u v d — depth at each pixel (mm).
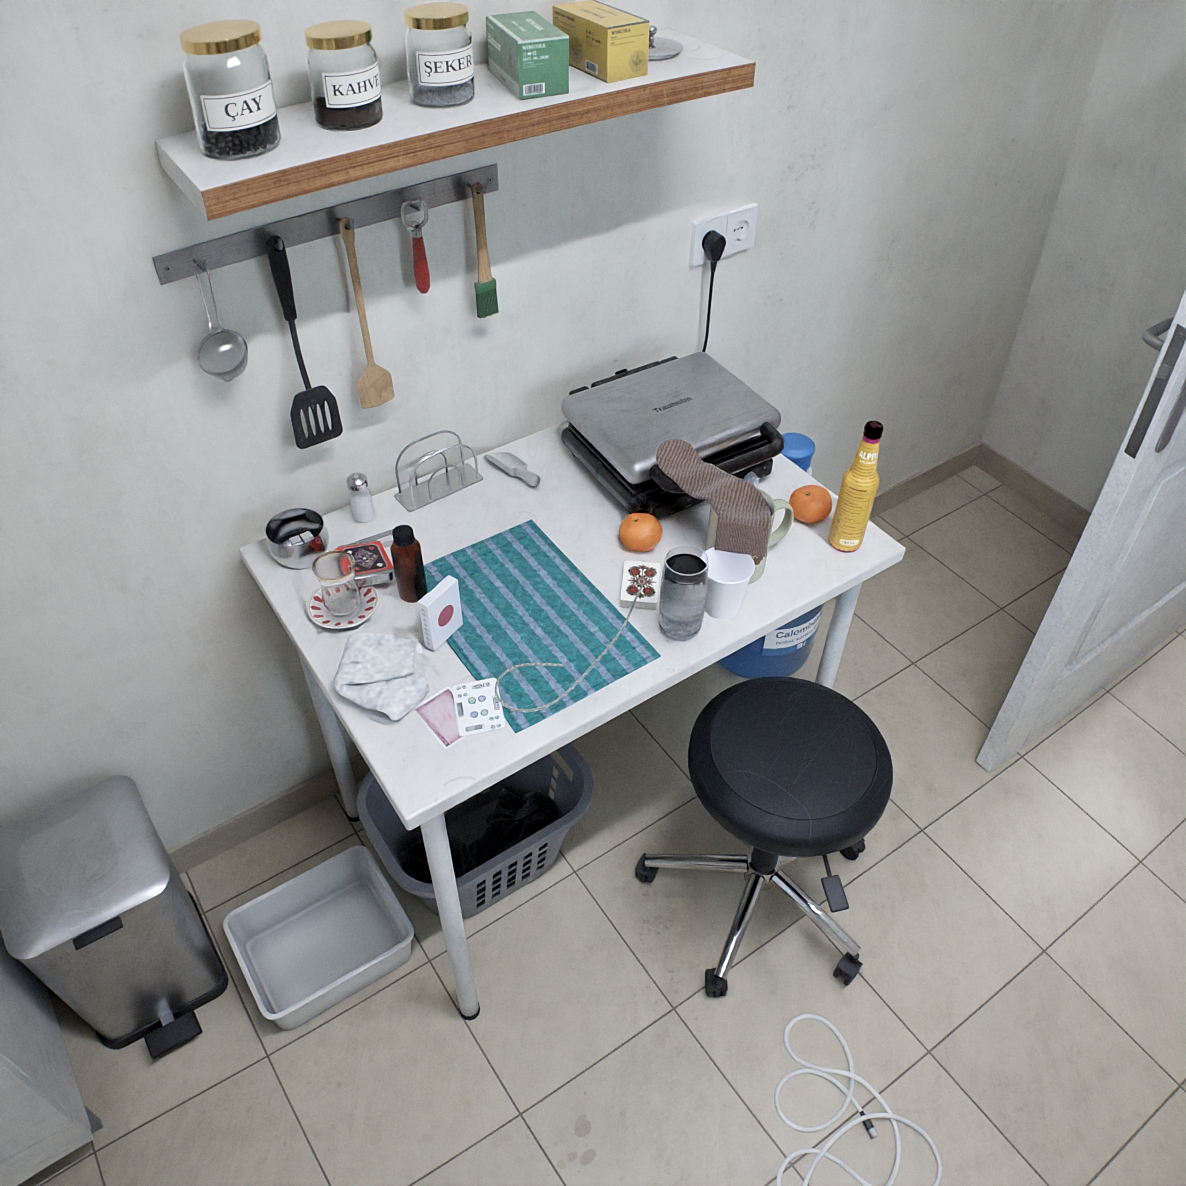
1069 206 2365
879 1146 1624
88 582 1478
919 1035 1762
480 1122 1656
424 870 1882
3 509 1327
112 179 1160
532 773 2060
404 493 1658
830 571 1537
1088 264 2388
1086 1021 1770
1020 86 2041
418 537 1586
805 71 1687
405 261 1469
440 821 1327
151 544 1504
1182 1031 1749
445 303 1553
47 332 1224
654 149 1607
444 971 1847
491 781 1277
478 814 2083
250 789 1968
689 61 1360
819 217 1932
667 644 1425
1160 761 2190
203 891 1955
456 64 1179
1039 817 2090
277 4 1147
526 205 1532
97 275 1220
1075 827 2071
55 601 1462
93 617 1519
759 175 1774
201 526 1538
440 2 1188
